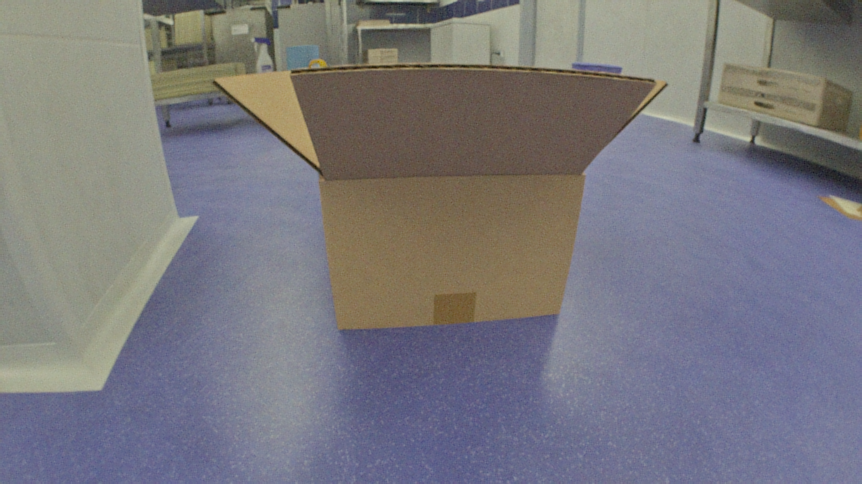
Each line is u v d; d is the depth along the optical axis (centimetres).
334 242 34.7
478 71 20.9
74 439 22.7
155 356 33.5
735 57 166.5
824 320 33.6
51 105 28.1
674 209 70.0
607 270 48.9
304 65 194.2
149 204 52.5
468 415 28.8
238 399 29.6
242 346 36.0
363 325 39.1
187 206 74.3
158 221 55.5
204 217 68.3
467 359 34.9
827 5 83.2
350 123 24.9
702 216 66.5
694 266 48.7
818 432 20.6
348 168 30.5
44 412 24.3
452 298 38.4
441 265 36.6
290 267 51.0
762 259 49.3
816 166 122.9
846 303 35.7
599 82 21.8
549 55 371.6
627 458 23.4
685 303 40.7
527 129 26.7
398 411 29.3
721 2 164.5
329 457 25.0
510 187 33.8
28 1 22.2
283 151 119.3
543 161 31.2
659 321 38.1
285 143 31.0
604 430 26.1
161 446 24.1
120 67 43.1
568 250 37.2
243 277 48.5
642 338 35.8
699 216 66.5
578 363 33.4
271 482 22.7
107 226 39.2
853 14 93.8
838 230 58.8
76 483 19.2
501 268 37.4
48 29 26.1
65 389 27.3
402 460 25.0
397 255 35.8
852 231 58.0
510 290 38.7
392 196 33.2
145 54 51.0
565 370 32.7
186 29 310.5
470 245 36.0
